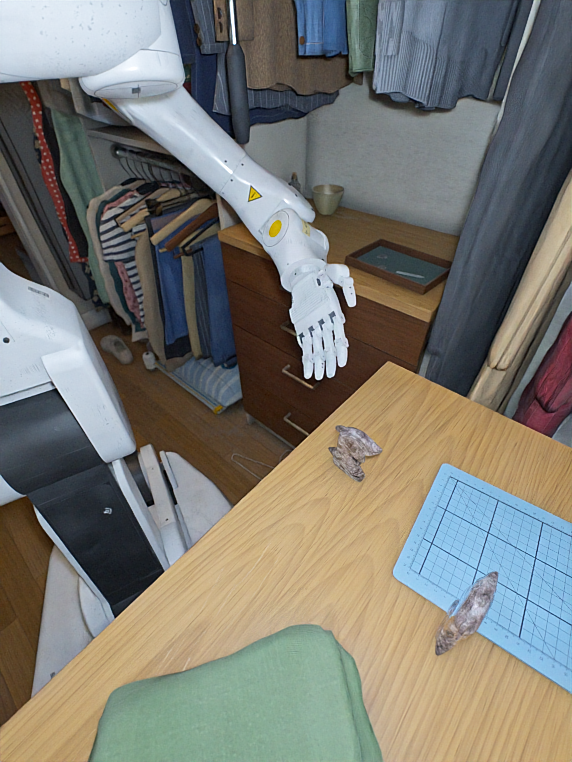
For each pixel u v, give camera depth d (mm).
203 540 432
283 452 1608
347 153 1139
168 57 313
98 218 1400
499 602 376
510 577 394
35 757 302
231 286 1203
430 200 1046
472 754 299
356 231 1065
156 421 1752
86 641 795
